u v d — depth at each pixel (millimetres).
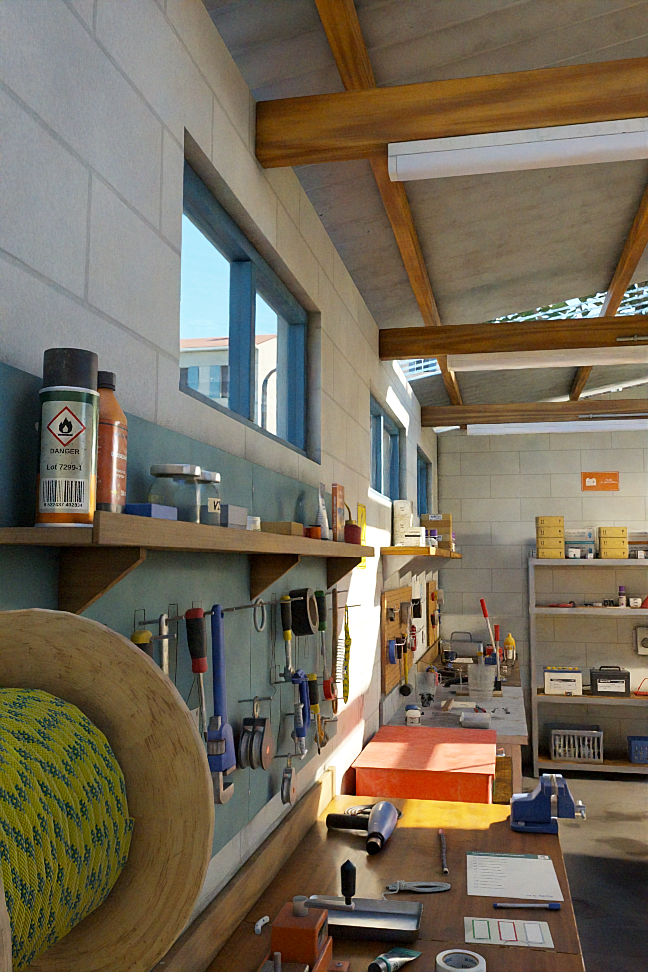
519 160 1901
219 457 1631
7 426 936
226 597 1657
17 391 957
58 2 1129
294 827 2194
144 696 629
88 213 1201
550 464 7164
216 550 1313
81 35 1190
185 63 1585
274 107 2027
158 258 1444
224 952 1617
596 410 5739
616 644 6913
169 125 1503
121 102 1313
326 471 2775
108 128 1267
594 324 3809
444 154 1931
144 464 1291
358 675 3299
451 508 7303
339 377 3025
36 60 1073
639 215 3402
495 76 1920
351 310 3291
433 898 1881
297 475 2385
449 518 5720
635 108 1846
